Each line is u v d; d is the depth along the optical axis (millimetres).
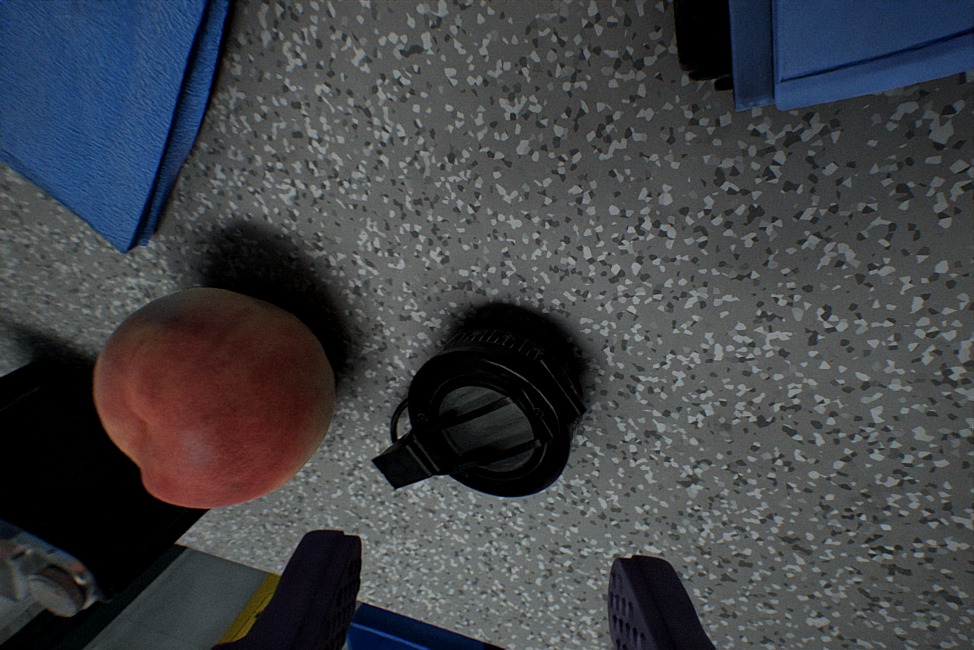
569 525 258
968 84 145
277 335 222
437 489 279
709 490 223
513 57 178
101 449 306
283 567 361
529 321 218
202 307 218
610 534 252
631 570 119
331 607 102
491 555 286
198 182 245
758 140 164
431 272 224
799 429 199
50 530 276
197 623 2026
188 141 230
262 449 213
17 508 276
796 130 160
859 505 204
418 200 211
